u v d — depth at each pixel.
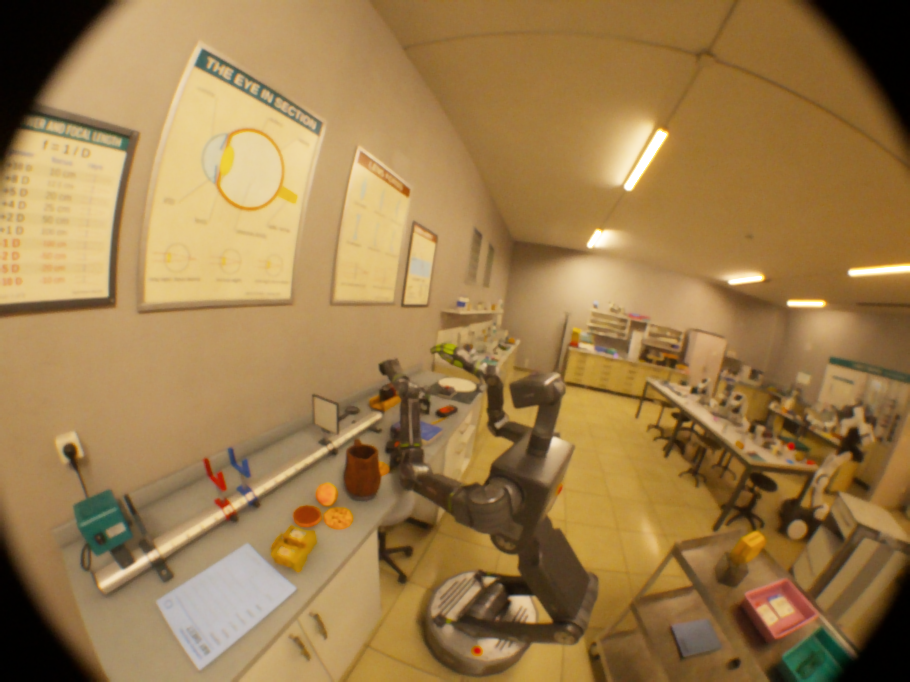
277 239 0.875
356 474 0.793
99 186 0.251
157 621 0.210
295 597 0.428
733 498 1.490
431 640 0.812
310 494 0.789
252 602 0.367
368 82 0.979
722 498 2.011
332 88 0.816
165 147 0.372
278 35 0.475
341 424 1.306
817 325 3.295
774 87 0.516
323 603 0.519
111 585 0.193
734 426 2.162
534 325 6.565
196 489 0.610
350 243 1.292
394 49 1.013
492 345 3.535
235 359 0.814
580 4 0.611
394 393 1.672
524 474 0.631
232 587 0.378
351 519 0.726
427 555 1.457
